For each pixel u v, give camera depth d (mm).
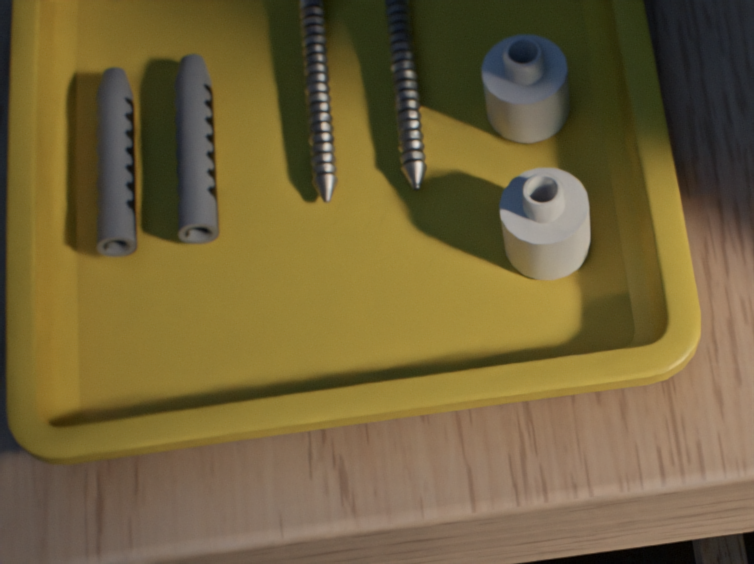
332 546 351
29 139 359
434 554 361
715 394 353
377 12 383
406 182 368
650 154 354
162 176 370
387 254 362
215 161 365
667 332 341
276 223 365
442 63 378
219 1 385
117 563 345
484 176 368
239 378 353
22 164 357
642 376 338
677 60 380
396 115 373
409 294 359
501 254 361
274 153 371
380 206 366
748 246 364
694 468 348
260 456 351
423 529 349
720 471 348
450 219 364
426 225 364
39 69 367
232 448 352
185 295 360
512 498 347
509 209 348
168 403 352
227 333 357
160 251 364
